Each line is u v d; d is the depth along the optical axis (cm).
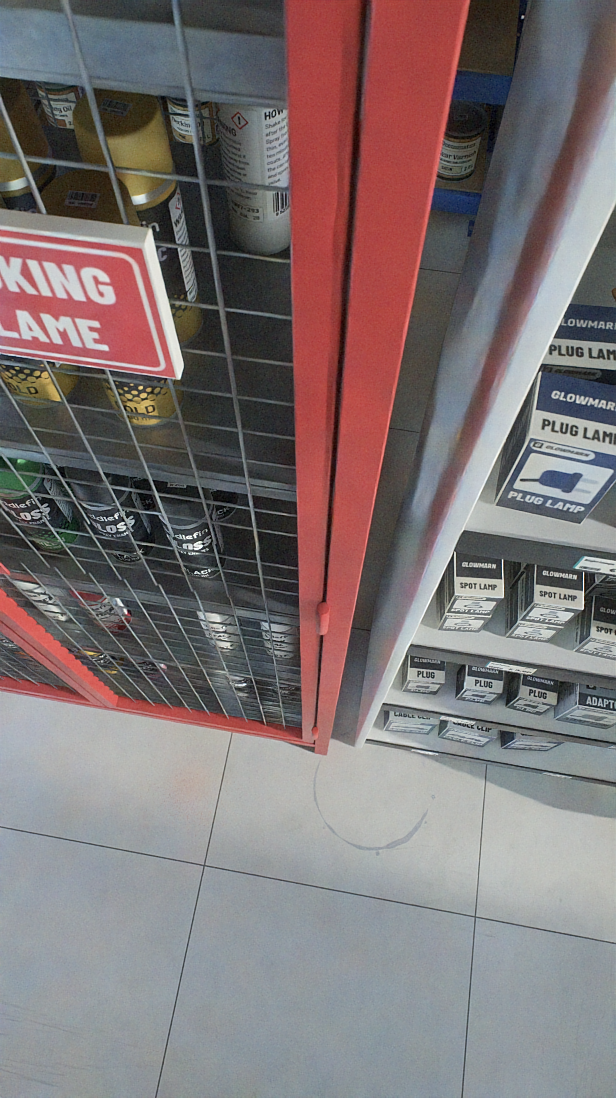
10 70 29.2
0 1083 146.7
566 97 36.4
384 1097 145.8
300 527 59.3
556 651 92.9
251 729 158.4
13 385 61.7
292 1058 148.3
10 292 39.3
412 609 80.3
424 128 26.2
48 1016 151.2
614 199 30.9
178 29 26.3
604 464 53.6
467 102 215.5
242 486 63.2
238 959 155.2
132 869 162.1
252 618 91.1
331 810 166.9
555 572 83.1
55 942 156.5
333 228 31.2
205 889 160.5
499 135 65.1
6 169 51.5
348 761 171.2
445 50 23.7
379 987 153.2
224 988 153.2
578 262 34.1
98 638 131.0
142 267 35.9
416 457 110.7
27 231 35.0
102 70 30.8
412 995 152.6
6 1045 149.2
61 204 45.5
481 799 167.8
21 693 164.6
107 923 157.9
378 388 40.5
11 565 97.6
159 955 155.5
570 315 57.1
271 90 30.3
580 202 31.2
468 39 195.8
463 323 70.7
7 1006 151.9
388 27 23.3
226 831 165.2
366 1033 150.0
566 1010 151.6
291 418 64.0
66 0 26.1
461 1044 149.3
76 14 28.9
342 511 54.9
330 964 154.9
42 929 157.5
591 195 30.8
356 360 38.6
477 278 64.5
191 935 157.0
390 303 34.4
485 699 123.3
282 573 97.1
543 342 39.3
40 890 160.5
